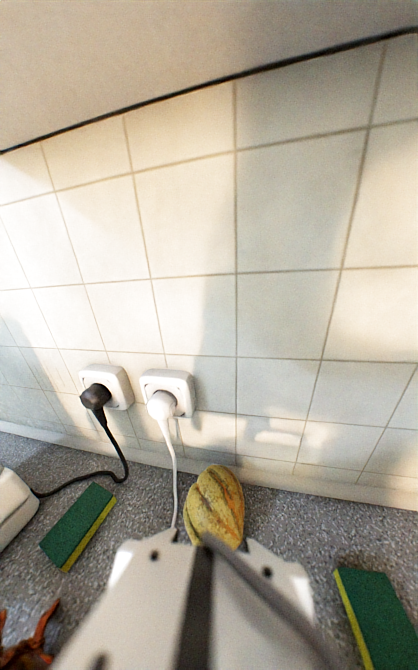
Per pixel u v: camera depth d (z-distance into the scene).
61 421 0.341
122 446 0.330
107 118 0.133
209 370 0.213
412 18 0.084
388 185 0.117
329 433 0.217
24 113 0.123
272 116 0.115
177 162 0.136
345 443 0.219
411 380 0.169
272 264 0.153
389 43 0.093
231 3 0.078
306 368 0.187
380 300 0.147
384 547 0.195
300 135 0.116
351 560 0.188
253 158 0.126
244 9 0.080
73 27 0.083
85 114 0.128
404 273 0.136
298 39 0.092
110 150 0.141
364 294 0.148
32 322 0.243
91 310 0.213
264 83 0.109
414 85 0.097
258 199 0.136
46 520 0.235
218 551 0.086
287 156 0.122
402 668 0.122
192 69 0.104
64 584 0.180
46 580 0.183
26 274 0.211
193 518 0.188
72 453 0.335
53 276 0.204
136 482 0.281
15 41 0.086
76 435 0.352
